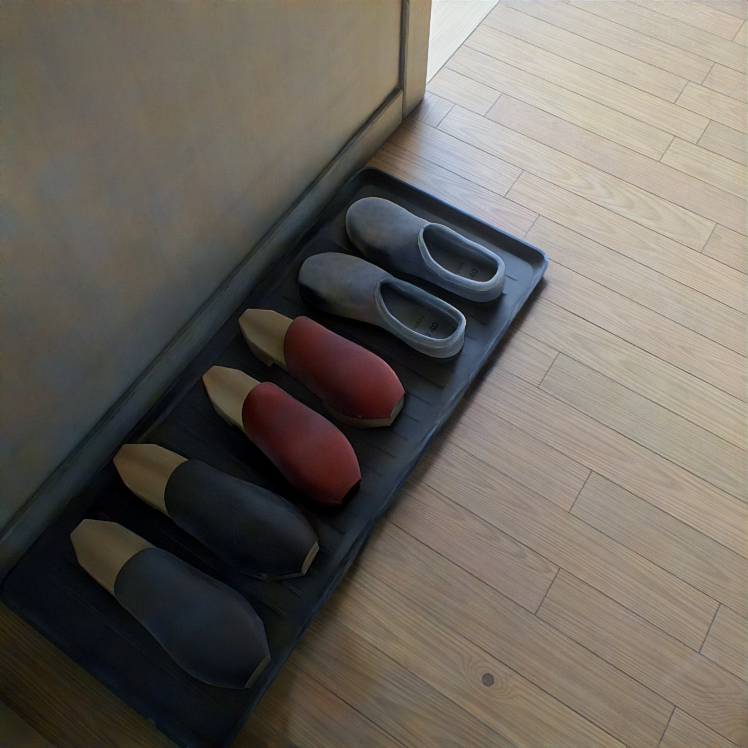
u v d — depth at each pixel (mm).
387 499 902
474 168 1155
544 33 1295
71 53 586
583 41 1285
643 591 858
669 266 1066
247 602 807
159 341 918
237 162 867
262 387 858
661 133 1184
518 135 1185
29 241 648
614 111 1208
